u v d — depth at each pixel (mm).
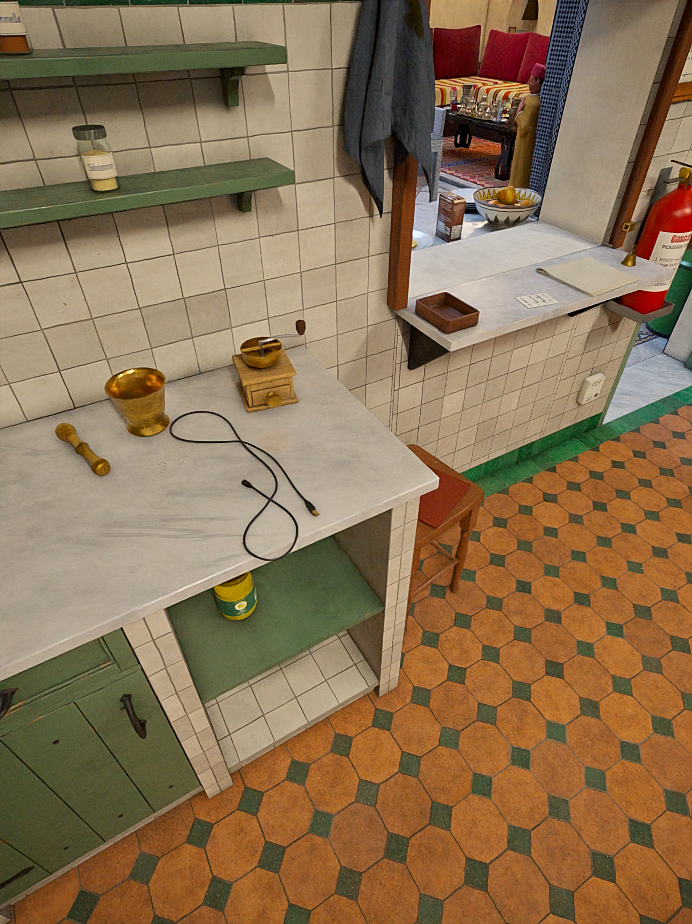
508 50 7168
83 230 1064
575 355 2189
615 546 2096
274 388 1233
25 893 1251
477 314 1423
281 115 1123
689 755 1537
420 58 1086
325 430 1194
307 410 1251
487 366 1944
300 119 1146
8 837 1086
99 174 935
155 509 1017
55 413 1246
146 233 1122
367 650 1592
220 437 1178
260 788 1475
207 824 1415
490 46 7388
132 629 915
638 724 1598
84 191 965
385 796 1459
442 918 1275
